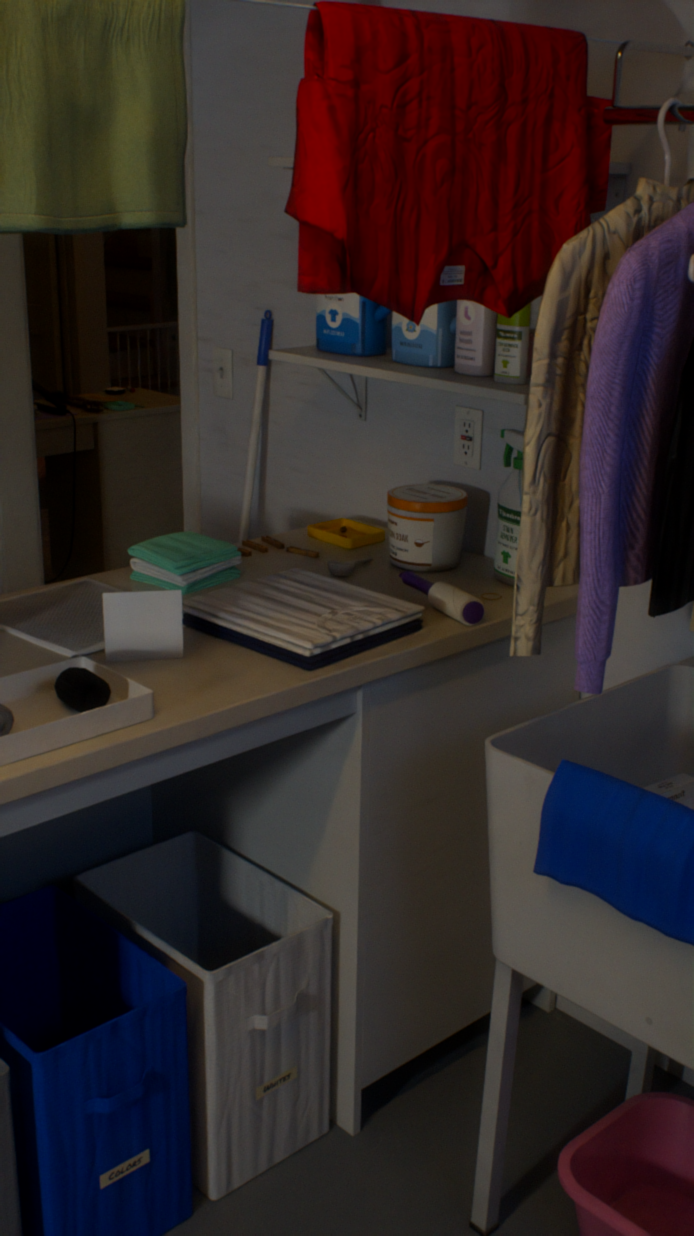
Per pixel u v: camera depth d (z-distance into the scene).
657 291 1.626
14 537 4.047
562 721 1.963
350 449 2.794
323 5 1.514
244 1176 2.216
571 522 1.806
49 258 6.303
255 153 2.813
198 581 2.324
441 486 2.523
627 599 2.347
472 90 1.683
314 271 1.643
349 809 2.143
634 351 1.626
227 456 3.112
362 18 1.545
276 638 2.008
